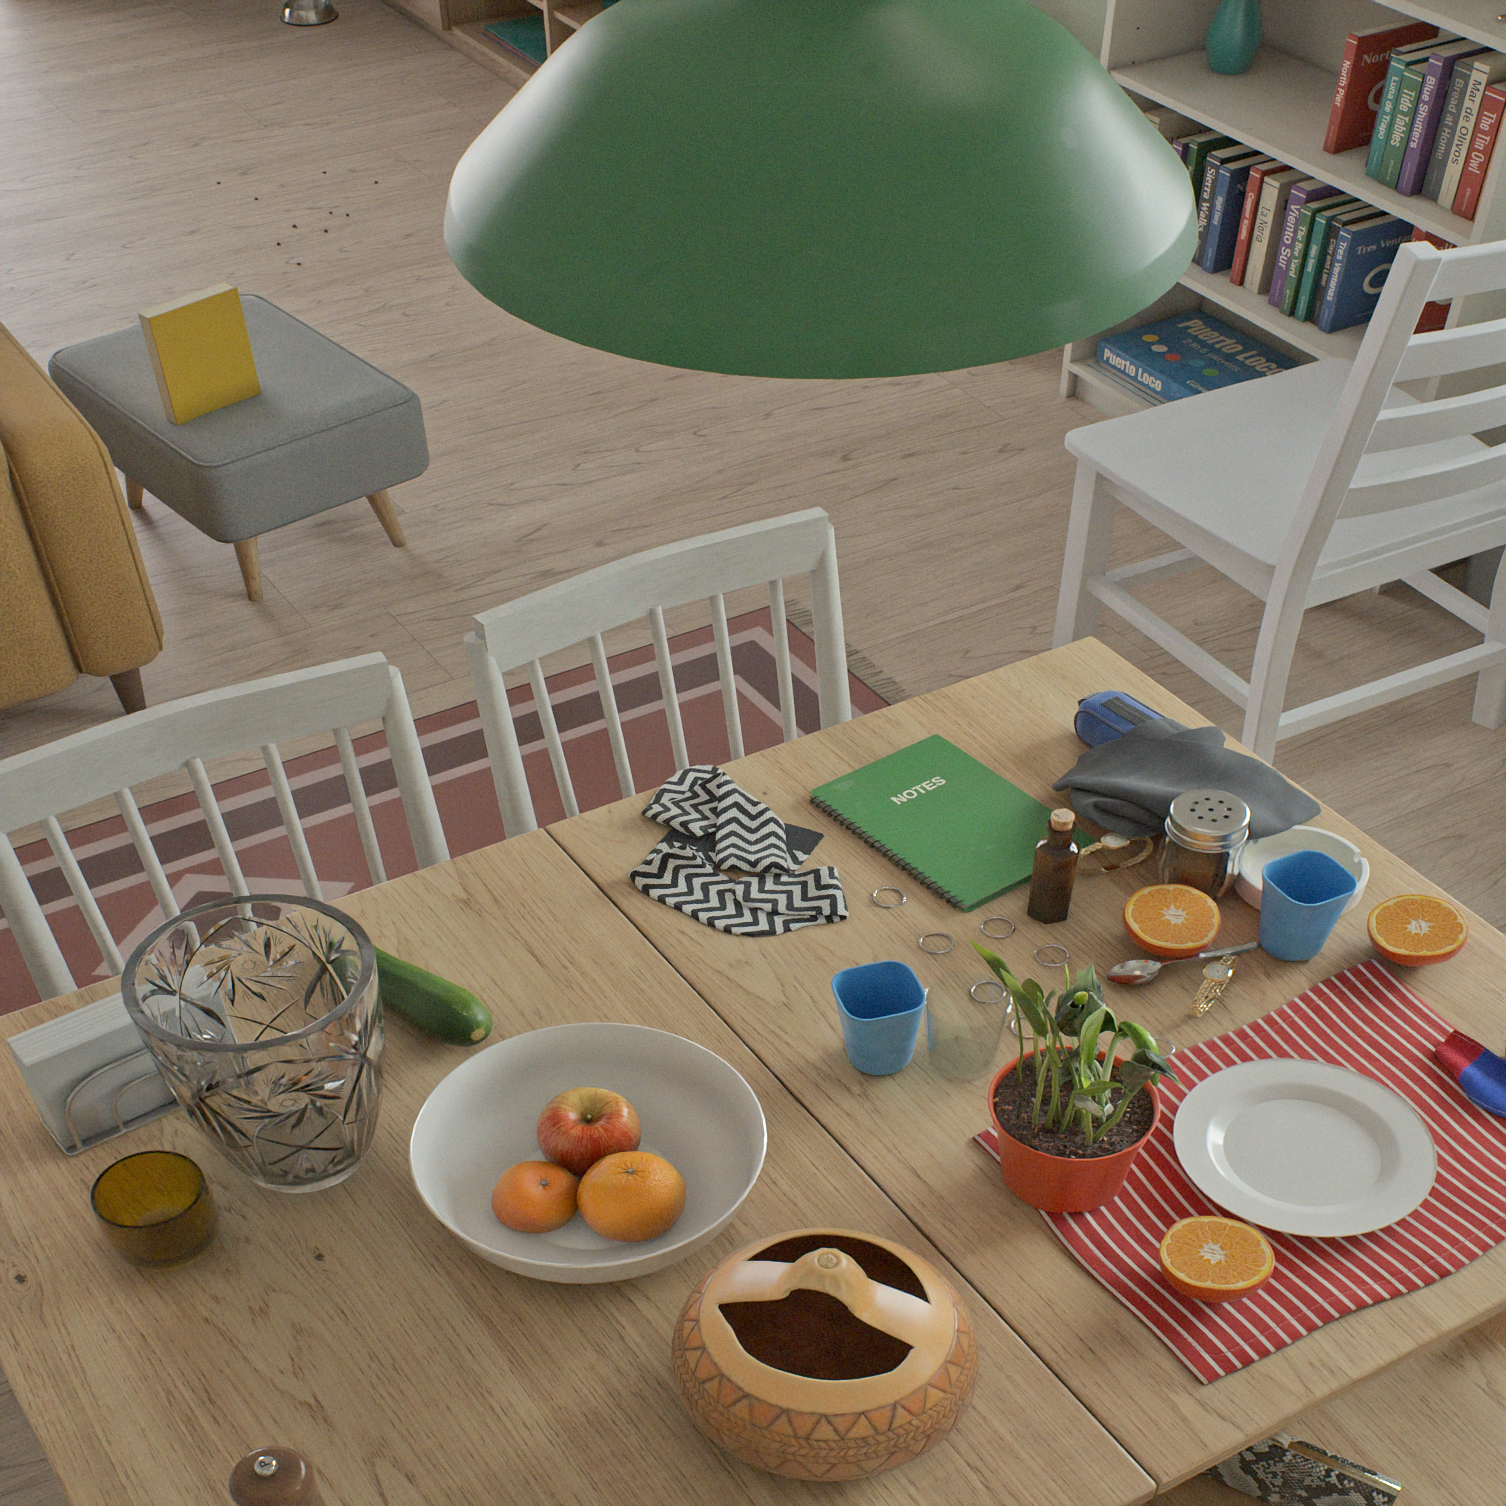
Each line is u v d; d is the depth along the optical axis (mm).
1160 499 2864
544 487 3685
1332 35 3369
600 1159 1589
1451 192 3005
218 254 4362
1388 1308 1556
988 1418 1487
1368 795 3054
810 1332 1530
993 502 3644
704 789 1993
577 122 978
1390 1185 1625
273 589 3455
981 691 2117
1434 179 3024
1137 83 3375
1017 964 1826
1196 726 2074
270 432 3210
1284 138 3211
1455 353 2415
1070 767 2027
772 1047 1754
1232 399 3065
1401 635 3348
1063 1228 1609
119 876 2926
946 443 3791
